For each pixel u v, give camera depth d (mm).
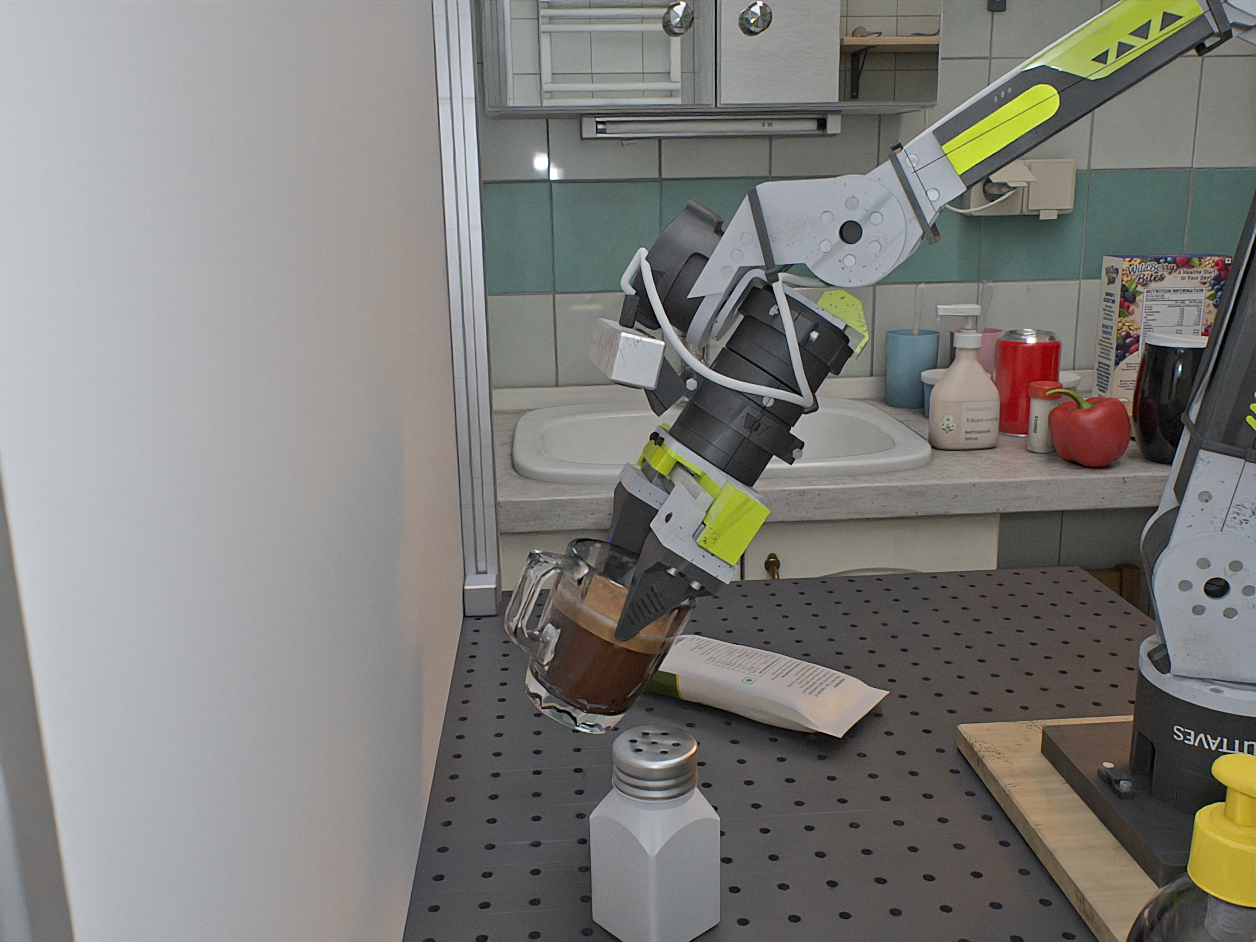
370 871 459
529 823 635
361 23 513
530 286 1557
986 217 1586
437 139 860
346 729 419
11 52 173
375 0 560
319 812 368
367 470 486
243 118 305
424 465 698
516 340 1573
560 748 718
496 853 607
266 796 304
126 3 222
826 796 657
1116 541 1721
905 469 1228
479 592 932
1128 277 1438
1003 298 1616
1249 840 361
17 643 105
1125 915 523
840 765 691
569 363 1587
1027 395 1350
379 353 532
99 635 198
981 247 1596
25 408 173
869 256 566
